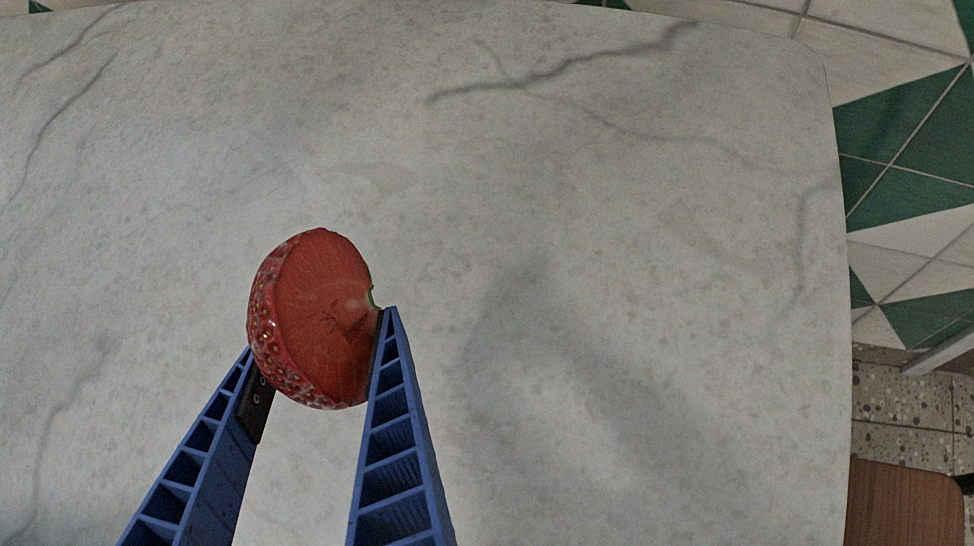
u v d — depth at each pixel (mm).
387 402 124
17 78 341
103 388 240
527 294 241
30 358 250
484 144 273
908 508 440
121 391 239
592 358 229
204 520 108
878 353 891
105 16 354
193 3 343
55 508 219
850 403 211
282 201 270
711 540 197
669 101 275
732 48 287
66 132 309
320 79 300
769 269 237
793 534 194
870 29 363
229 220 269
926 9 329
